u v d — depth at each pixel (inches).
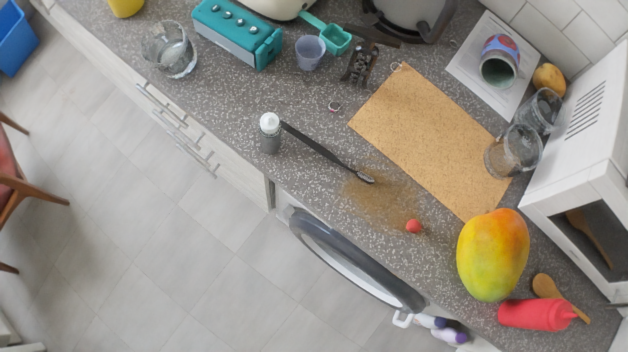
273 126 22.10
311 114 26.92
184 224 59.23
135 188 59.66
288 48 27.99
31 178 57.62
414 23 27.22
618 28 21.14
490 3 30.52
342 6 29.41
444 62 29.10
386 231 25.55
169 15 27.88
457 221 26.18
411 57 28.86
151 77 26.49
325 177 25.99
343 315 58.39
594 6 21.69
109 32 27.12
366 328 58.20
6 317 50.24
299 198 25.80
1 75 61.42
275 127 22.12
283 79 27.35
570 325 25.10
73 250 55.91
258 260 59.15
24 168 57.82
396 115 27.33
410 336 58.45
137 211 58.85
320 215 25.92
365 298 59.32
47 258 54.81
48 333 51.43
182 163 61.42
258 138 26.17
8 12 56.10
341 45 28.34
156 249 57.82
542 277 25.58
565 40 27.26
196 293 56.95
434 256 25.46
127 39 27.08
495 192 26.78
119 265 56.46
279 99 26.96
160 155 61.35
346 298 59.06
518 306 22.60
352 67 25.03
